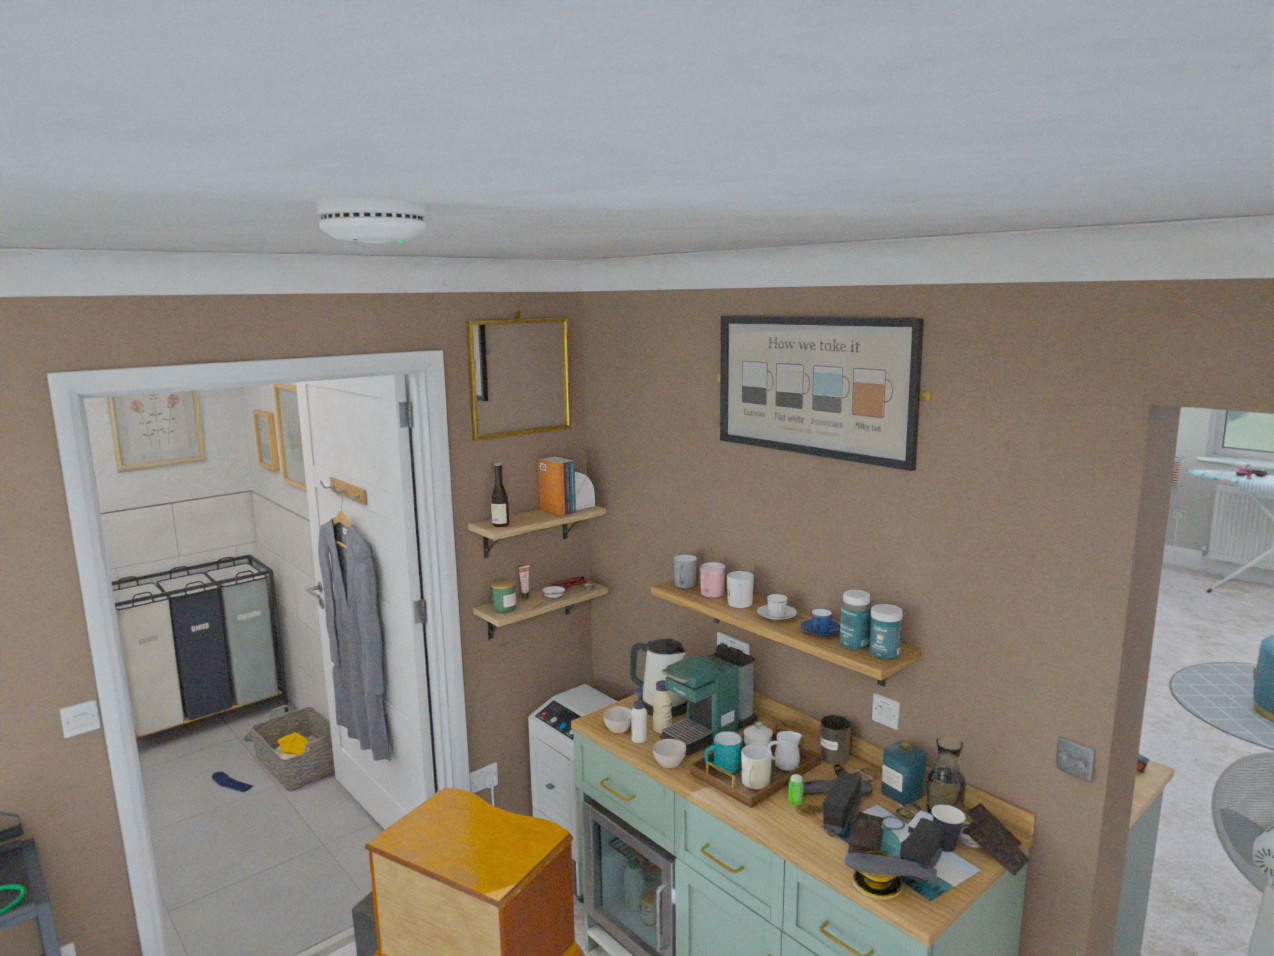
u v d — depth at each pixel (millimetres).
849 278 2289
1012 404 2011
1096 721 1968
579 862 3091
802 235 1947
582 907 3145
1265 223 1531
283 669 4628
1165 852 3398
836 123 682
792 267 2416
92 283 2138
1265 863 2047
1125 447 1834
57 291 2095
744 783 2346
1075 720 2005
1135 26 436
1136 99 602
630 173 945
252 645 4521
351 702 3535
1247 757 2225
